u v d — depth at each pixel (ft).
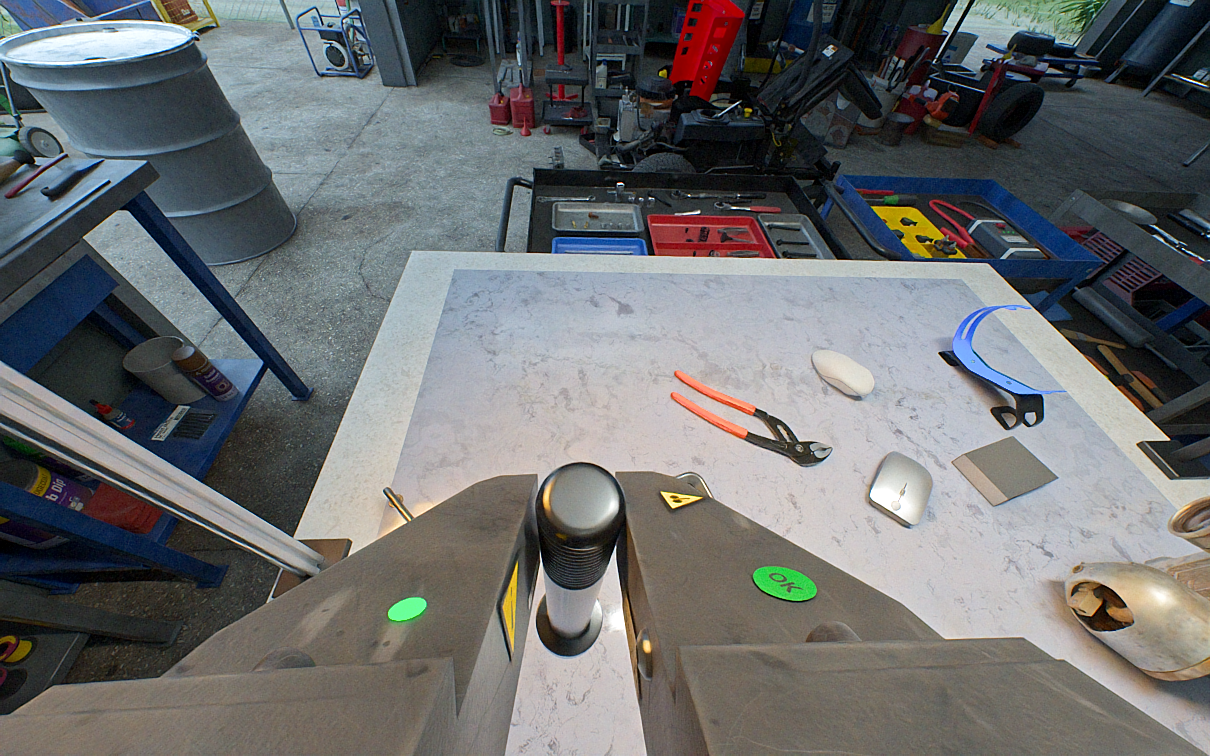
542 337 2.282
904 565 1.619
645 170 7.485
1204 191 11.346
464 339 2.240
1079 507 1.819
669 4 16.117
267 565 4.214
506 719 0.202
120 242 7.324
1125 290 6.165
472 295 2.467
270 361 4.905
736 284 2.679
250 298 6.625
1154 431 2.114
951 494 1.823
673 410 2.023
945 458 1.938
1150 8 17.067
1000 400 2.183
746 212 4.009
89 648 3.710
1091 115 14.985
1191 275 3.531
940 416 2.093
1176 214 4.298
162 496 0.904
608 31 12.402
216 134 6.123
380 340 2.205
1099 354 4.644
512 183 3.801
